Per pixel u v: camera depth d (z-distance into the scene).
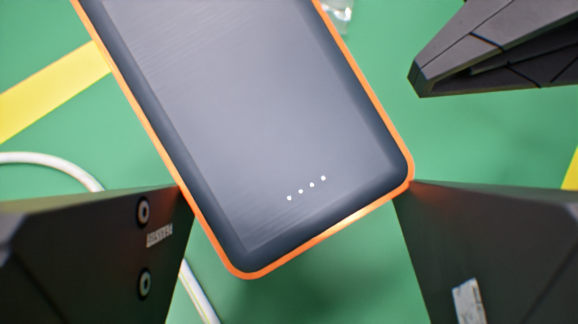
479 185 0.095
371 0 0.346
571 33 0.135
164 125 0.123
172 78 0.124
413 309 0.201
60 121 0.250
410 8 0.343
